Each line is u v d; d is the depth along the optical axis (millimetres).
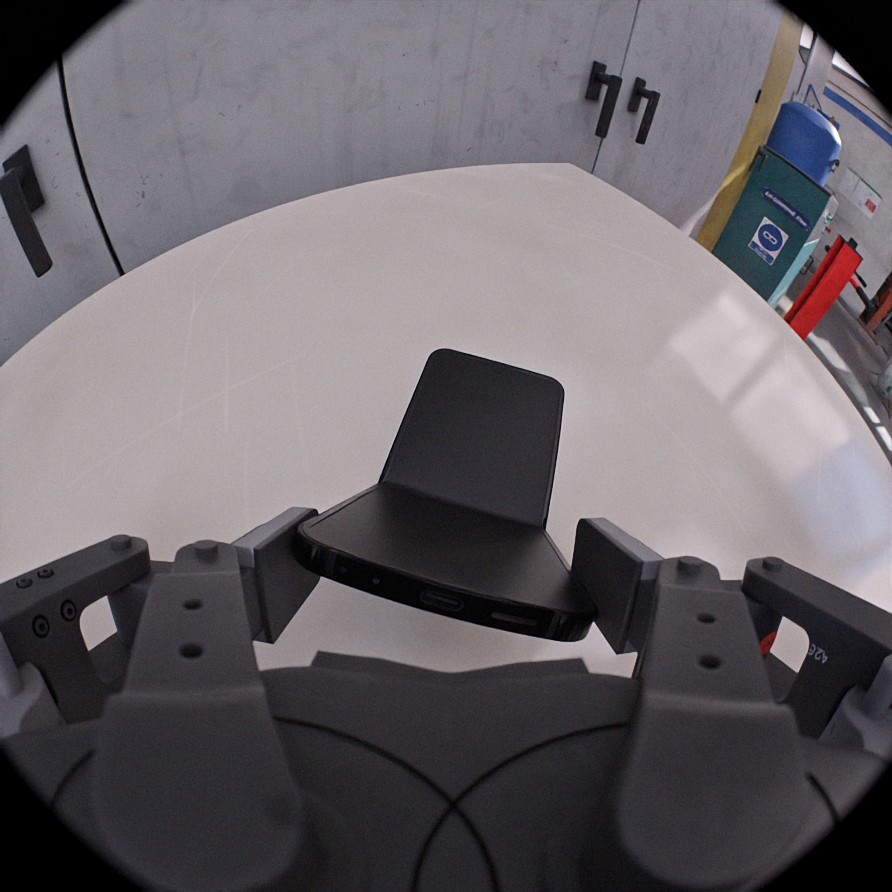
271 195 355
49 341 194
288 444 170
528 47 320
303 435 174
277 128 289
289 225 276
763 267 1202
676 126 568
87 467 148
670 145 619
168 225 298
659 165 668
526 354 214
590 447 185
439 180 345
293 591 81
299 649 125
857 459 211
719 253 1373
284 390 186
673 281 289
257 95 242
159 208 274
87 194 197
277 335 206
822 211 792
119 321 207
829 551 162
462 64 318
